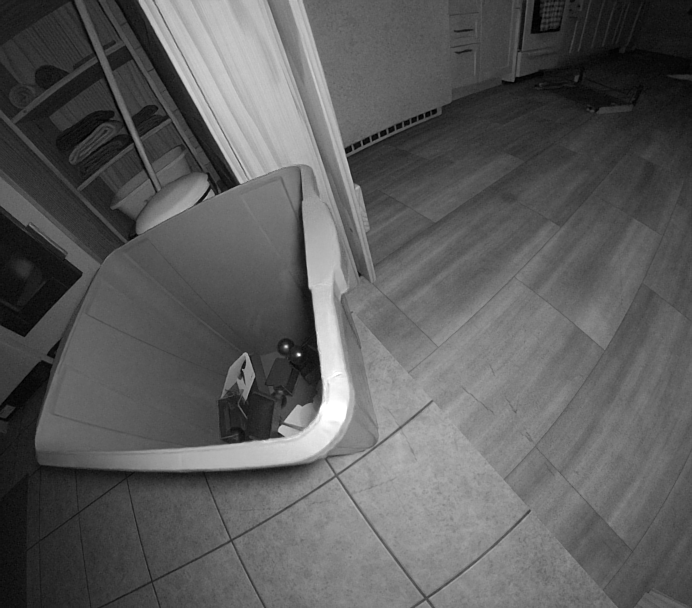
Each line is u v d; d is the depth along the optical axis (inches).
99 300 12.57
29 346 29.76
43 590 15.07
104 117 27.06
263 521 18.17
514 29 43.76
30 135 20.95
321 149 17.19
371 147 46.80
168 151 44.29
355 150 45.36
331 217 8.97
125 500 20.78
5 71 18.33
